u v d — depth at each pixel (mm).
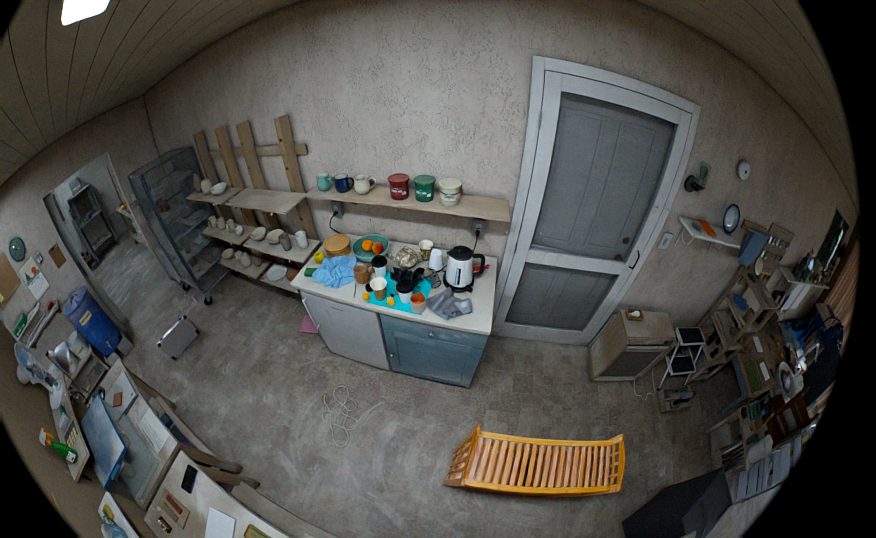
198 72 1429
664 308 1389
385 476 1188
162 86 1608
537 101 1027
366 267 1464
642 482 708
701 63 530
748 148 553
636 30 641
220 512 419
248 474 1050
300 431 1421
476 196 1410
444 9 914
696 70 571
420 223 1663
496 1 824
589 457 632
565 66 885
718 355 908
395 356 1639
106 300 1638
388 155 1454
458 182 1304
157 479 426
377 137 1408
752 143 518
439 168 1409
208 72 1412
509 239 1504
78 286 1186
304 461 1230
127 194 1880
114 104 1314
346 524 873
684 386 1139
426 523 897
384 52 1114
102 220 3189
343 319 1543
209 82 1465
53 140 667
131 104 1634
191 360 1761
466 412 1560
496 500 982
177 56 1140
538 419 1424
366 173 1567
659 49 633
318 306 1552
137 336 1813
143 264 2915
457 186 1262
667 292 1310
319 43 1152
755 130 465
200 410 1377
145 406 746
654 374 1417
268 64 1289
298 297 2521
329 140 1504
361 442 1393
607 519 596
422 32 1009
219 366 1775
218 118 1649
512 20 858
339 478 1156
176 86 1566
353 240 1821
